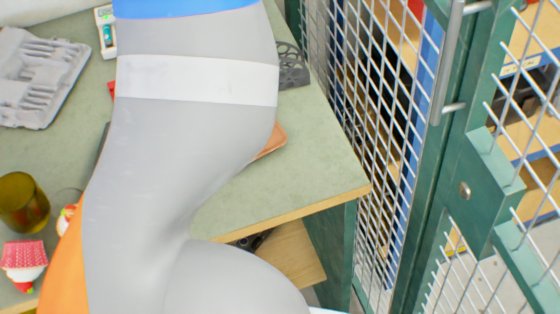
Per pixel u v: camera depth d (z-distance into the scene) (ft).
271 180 3.484
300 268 5.260
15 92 3.792
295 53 3.788
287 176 3.493
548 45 3.948
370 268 6.356
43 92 3.838
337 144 3.597
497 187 2.498
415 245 3.700
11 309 3.159
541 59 3.992
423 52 3.586
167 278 1.644
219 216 3.373
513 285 6.165
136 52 1.602
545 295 2.465
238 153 1.663
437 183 3.111
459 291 6.164
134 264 1.621
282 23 4.170
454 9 2.068
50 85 3.867
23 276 3.075
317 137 3.632
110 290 1.604
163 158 1.588
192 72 1.563
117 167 1.624
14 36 4.046
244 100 1.620
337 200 3.453
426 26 3.436
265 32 1.672
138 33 1.588
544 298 2.458
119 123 1.647
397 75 3.284
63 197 3.490
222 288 1.642
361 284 5.803
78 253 1.647
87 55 4.059
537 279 2.505
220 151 1.622
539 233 6.467
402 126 4.841
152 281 1.631
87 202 1.673
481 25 2.218
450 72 2.542
